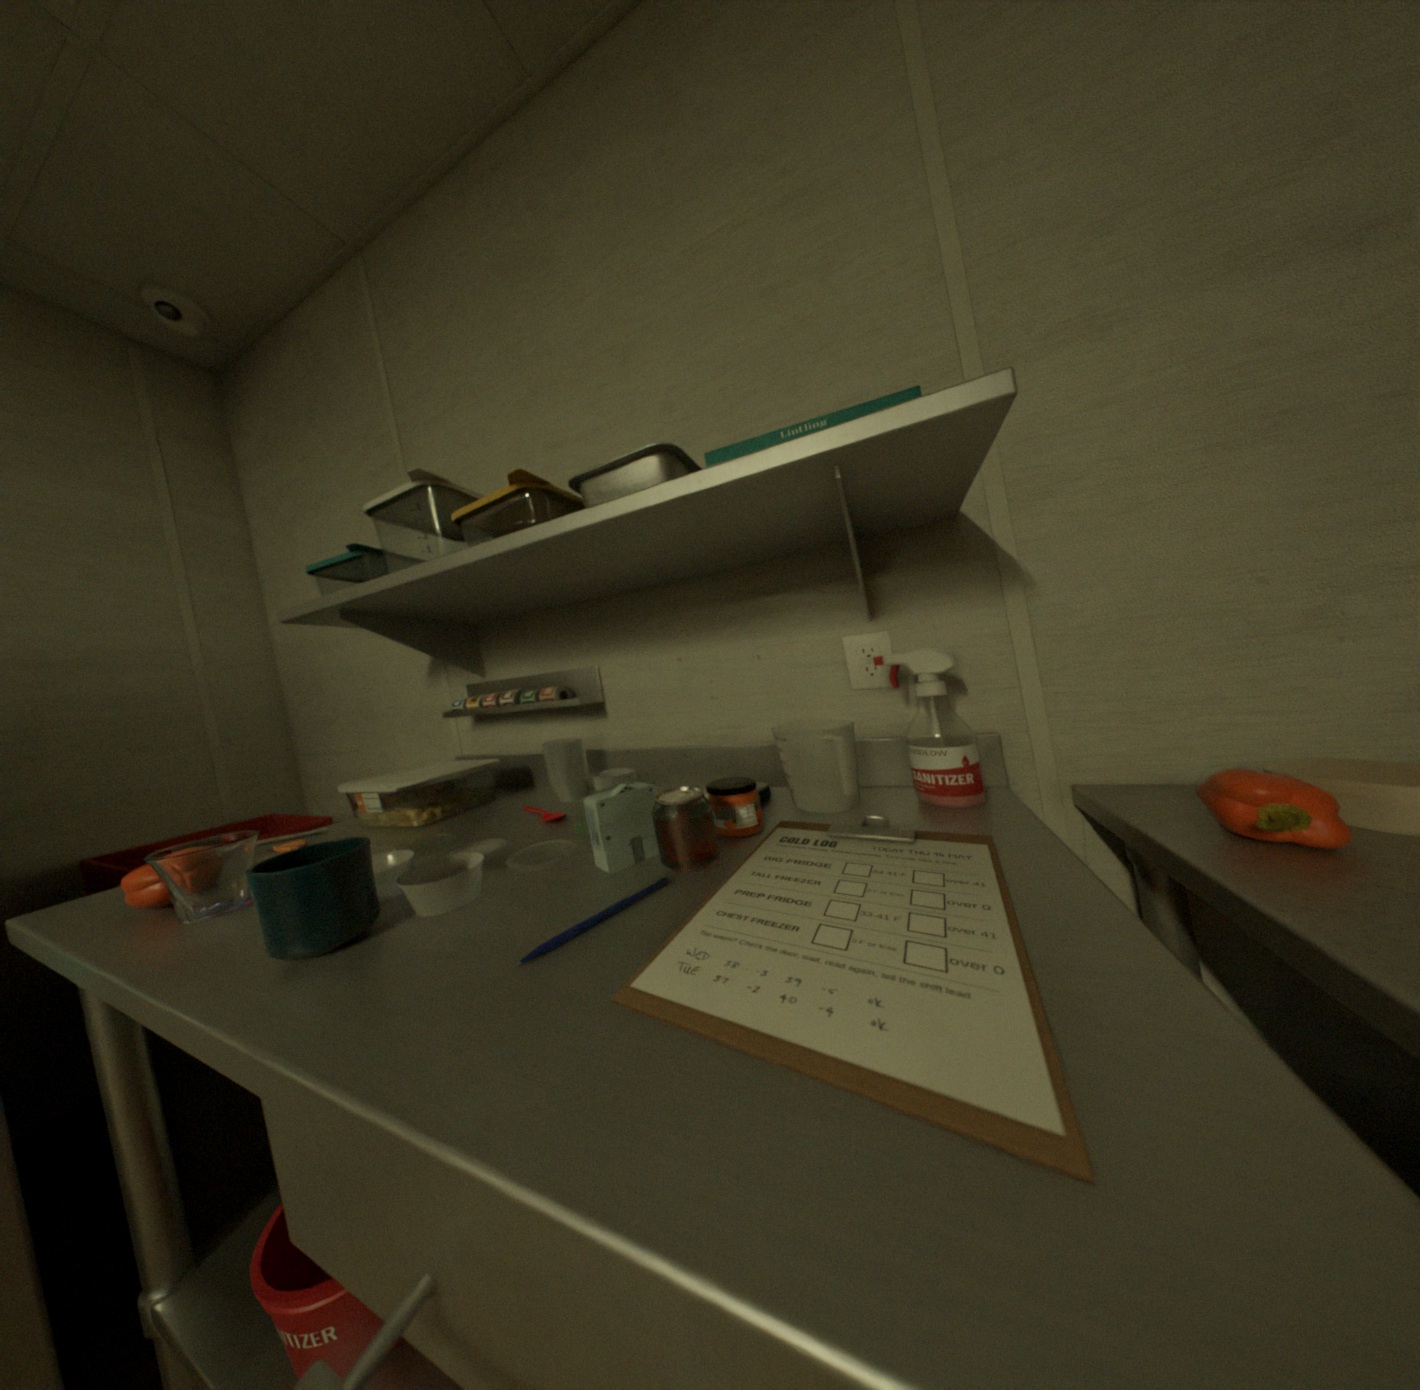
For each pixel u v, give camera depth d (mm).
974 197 552
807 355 650
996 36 530
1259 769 494
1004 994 225
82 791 999
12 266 987
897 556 625
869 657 646
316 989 300
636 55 715
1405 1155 475
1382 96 419
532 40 734
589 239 780
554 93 783
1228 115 460
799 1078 195
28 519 996
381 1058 233
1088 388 524
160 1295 508
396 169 888
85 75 719
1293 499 465
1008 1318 119
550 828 614
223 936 394
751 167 658
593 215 773
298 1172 245
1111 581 532
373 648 1149
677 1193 156
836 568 660
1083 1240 132
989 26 532
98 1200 800
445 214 913
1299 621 471
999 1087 178
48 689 981
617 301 769
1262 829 332
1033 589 564
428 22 703
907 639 629
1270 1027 510
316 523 1204
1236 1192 140
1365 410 440
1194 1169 147
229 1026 272
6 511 972
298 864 377
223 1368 447
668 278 727
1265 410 468
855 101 595
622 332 770
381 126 821
